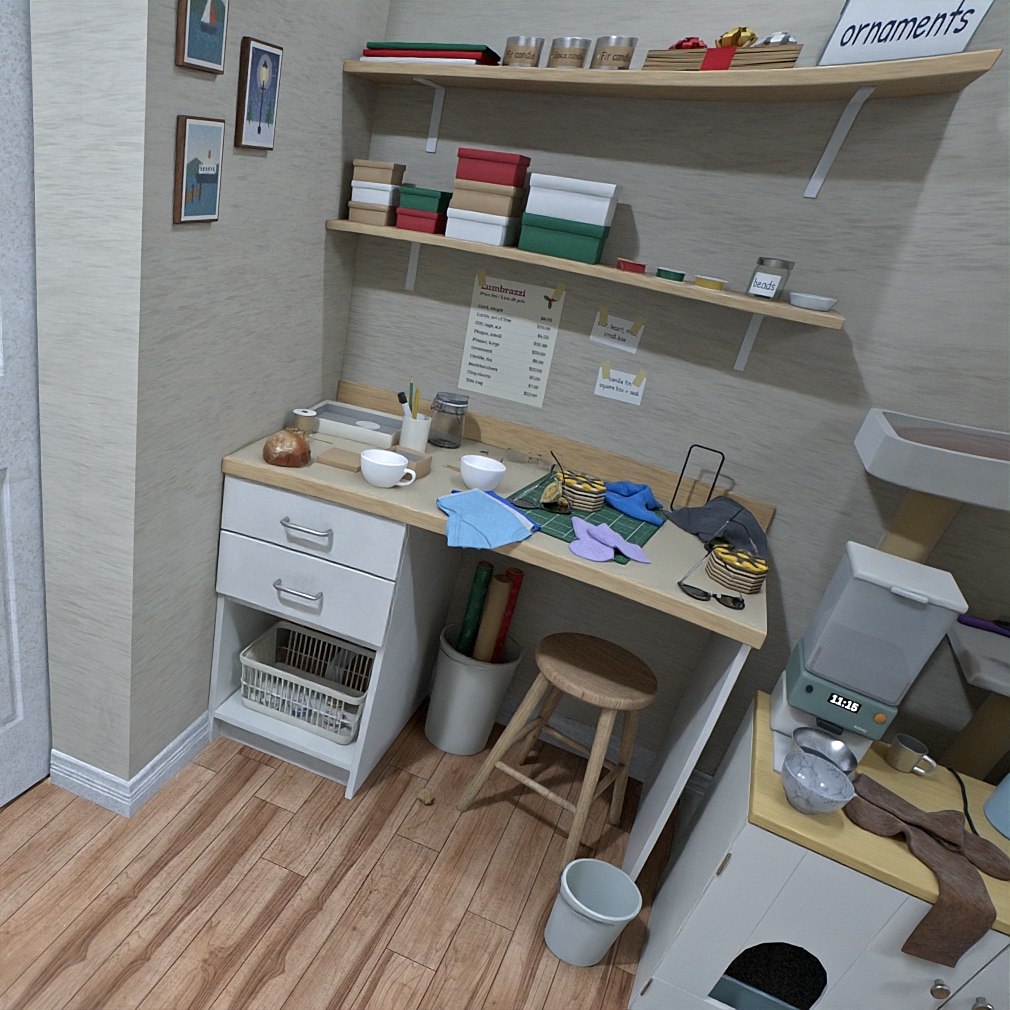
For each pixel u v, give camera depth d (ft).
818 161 4.296
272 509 5.791
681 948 4.933
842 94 3.962
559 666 5.874
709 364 5.211
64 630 6.007
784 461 5.280
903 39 3.598
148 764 6.720
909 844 3.983
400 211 5.326
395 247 5.932
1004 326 4.266
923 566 4.088
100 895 6.130
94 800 6.834
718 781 5.457
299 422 6.162
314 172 5.076
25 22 3.563
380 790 7.098
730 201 4.603
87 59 3.531
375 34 4.939
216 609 6.651
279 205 4.912
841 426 4.948
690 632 6.419
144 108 3.554
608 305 5.363
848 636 4.417
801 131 4.267
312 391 6.502
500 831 6.788
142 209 3.895
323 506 5.568
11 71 3.648
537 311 5.662
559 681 5.789
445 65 4.495
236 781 7.106
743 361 5.064
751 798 4.317
